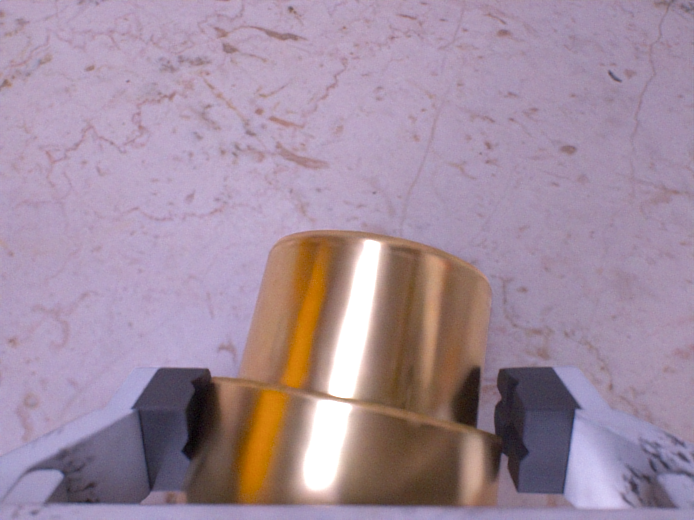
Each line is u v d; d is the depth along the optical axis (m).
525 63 0.176
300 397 0.084
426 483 0.081
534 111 0.170
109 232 0.153
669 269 0.154
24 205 0.155
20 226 0.153
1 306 0.145
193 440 0.100
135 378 0.103
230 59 0.173
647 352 0.147
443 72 0.174
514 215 0.158
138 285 0.148
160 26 0.176
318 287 0.096
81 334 0.143
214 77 0.170
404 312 0.092
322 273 0.097
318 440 0.081
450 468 0.083
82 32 0.174
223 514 0.059
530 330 0.148
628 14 0.184
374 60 0.174
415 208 0.158
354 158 0.163
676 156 0.166
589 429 0.088
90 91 0.167
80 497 0.085
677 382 0.144
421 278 0.095
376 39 0.177
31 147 0.161
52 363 0.141
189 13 0.178
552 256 0.155
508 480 0.135
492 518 0.057
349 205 0.158
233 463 0.085
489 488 0.090
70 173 0.158
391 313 0.092
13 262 0.149
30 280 0.148
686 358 0.146
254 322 0.106
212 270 0.150
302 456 0.080
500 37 0.179
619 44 0.179
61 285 0.148
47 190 0.156
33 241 0.151
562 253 0.155
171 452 0.096
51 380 0.139
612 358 0.146
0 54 0.171
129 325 0.145
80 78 0.169
